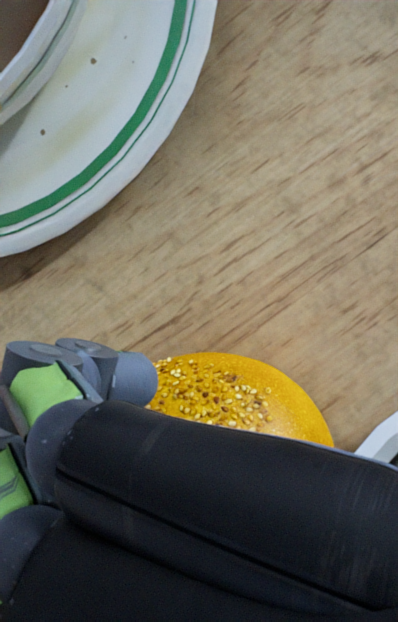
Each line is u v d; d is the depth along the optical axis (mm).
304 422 228
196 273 261
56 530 121
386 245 245
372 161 247
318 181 252
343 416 246
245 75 259
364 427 244
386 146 246
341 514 99
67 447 115
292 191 254
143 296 265
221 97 261
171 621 104
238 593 103
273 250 255
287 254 253
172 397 229
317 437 229
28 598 117
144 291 265
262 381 231
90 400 129
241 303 257
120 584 109
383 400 243
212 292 259
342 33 251
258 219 256
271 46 258
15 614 119
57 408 122
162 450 110
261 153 257
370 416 244
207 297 260
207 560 104
